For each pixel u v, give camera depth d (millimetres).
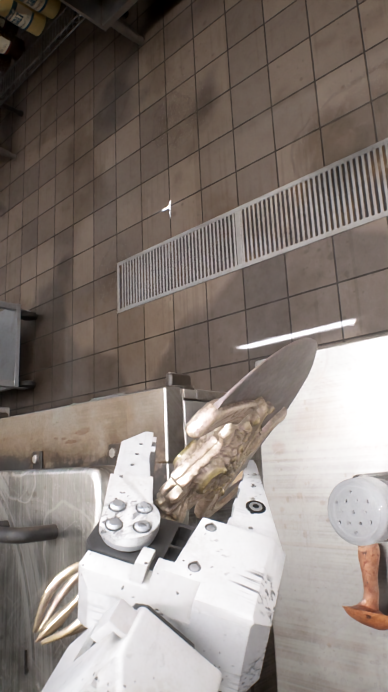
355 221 1345
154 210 1918
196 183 1780
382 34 1359
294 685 429
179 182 1842
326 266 1388
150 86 2035
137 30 2148
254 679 172
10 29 2566
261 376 210
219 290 1643
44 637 232
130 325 1928
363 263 1315
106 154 2187
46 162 2544
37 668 524
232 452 234
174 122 1904
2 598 587
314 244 1422
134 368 1881
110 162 2158
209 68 1810
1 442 752
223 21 1792
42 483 560
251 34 1691
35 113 2697
